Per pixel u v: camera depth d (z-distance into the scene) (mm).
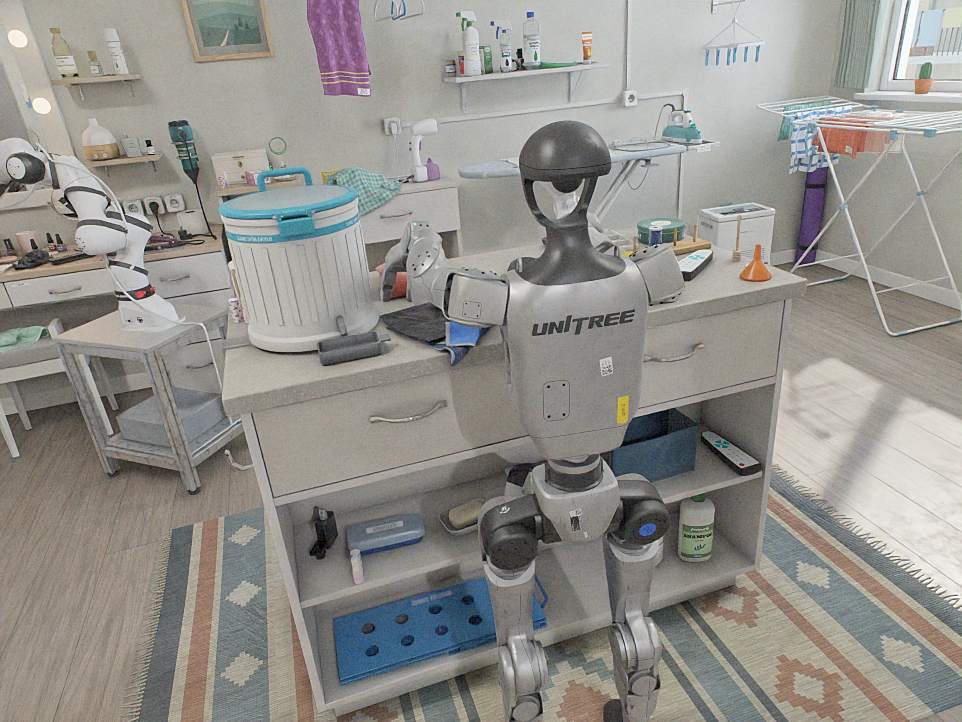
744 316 1456
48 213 2988
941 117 3145
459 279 935
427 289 1028
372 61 3153
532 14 3114
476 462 1716
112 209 2985
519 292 909
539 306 902
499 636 1264
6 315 3060
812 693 1562
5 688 1773
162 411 2349
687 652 1687
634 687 1300
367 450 1293
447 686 1652
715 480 1650
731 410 1746
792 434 2544
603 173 850
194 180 2751
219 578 2070
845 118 3421
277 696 1668
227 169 2953
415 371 1241
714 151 3897
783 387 2877
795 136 3603
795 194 4189
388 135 3301
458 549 1496
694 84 3699
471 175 3090
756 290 1417
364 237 3071
